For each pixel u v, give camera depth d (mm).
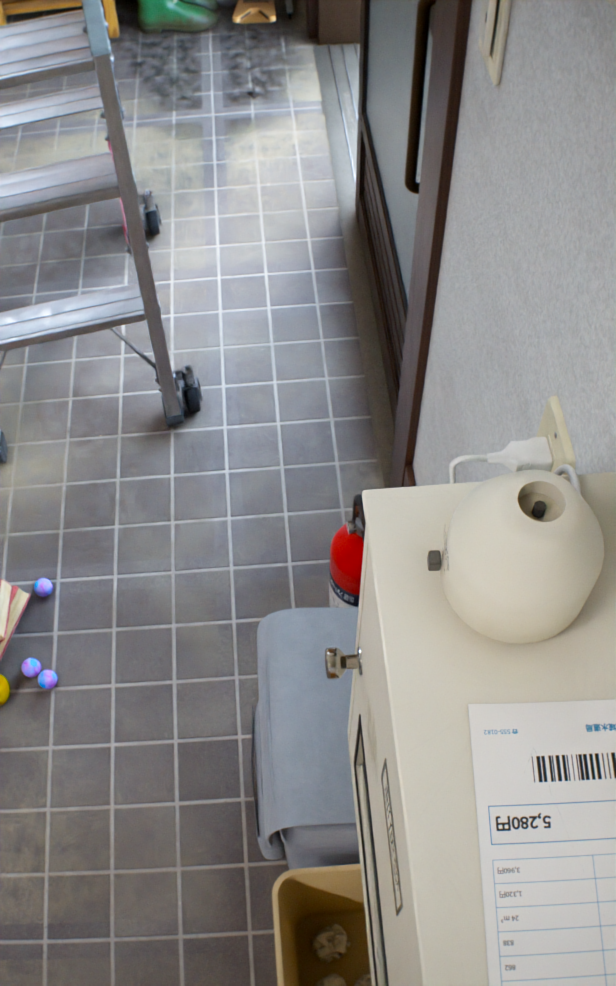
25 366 2166
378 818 686
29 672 1728
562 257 704
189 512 1935
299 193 2449
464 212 1024
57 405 2098
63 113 1823
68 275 2319
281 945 1216
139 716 1707
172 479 1981
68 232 2405
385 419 2037
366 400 2071
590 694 527
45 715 1713
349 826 1182
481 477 1061
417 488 605
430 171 1124
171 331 2203
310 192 2449
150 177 2511
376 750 668
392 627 555
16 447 2042
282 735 1235
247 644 1776
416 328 1341
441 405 1273
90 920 1514
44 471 2004
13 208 1671
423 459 1463
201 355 2158
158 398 2096
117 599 1835
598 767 503
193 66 2801
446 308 1180
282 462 1993
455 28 907
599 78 580
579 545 491
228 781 1637
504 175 843
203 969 1468
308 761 1208
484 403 1016
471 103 935
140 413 2076
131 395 2104
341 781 1195
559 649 543
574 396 708
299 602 1818
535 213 761
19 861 1570
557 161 688
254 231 2375
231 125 2622
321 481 1963
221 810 1610
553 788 498
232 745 1672
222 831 1590
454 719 523
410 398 1454
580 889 469
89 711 1715
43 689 1742
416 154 1251
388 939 662
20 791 1637
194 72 2781
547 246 738
